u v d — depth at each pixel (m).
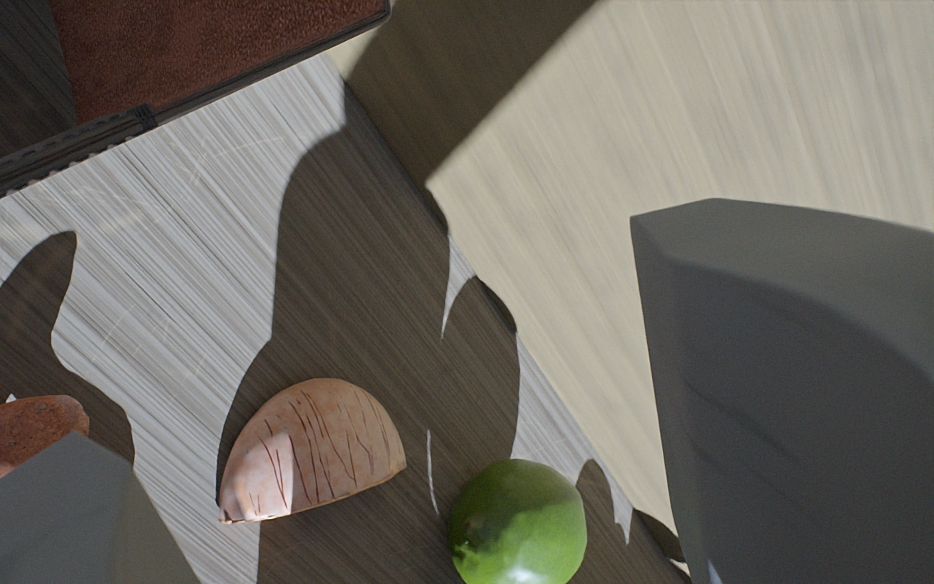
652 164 0.288
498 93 0.296
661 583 0.526
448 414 0.367
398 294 0.346
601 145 0.292
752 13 0.230
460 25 0.280
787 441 0.074
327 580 0.306
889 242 0.069
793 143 0.256
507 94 0.294
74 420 0.208
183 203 0.268
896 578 0.062
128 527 0.064
